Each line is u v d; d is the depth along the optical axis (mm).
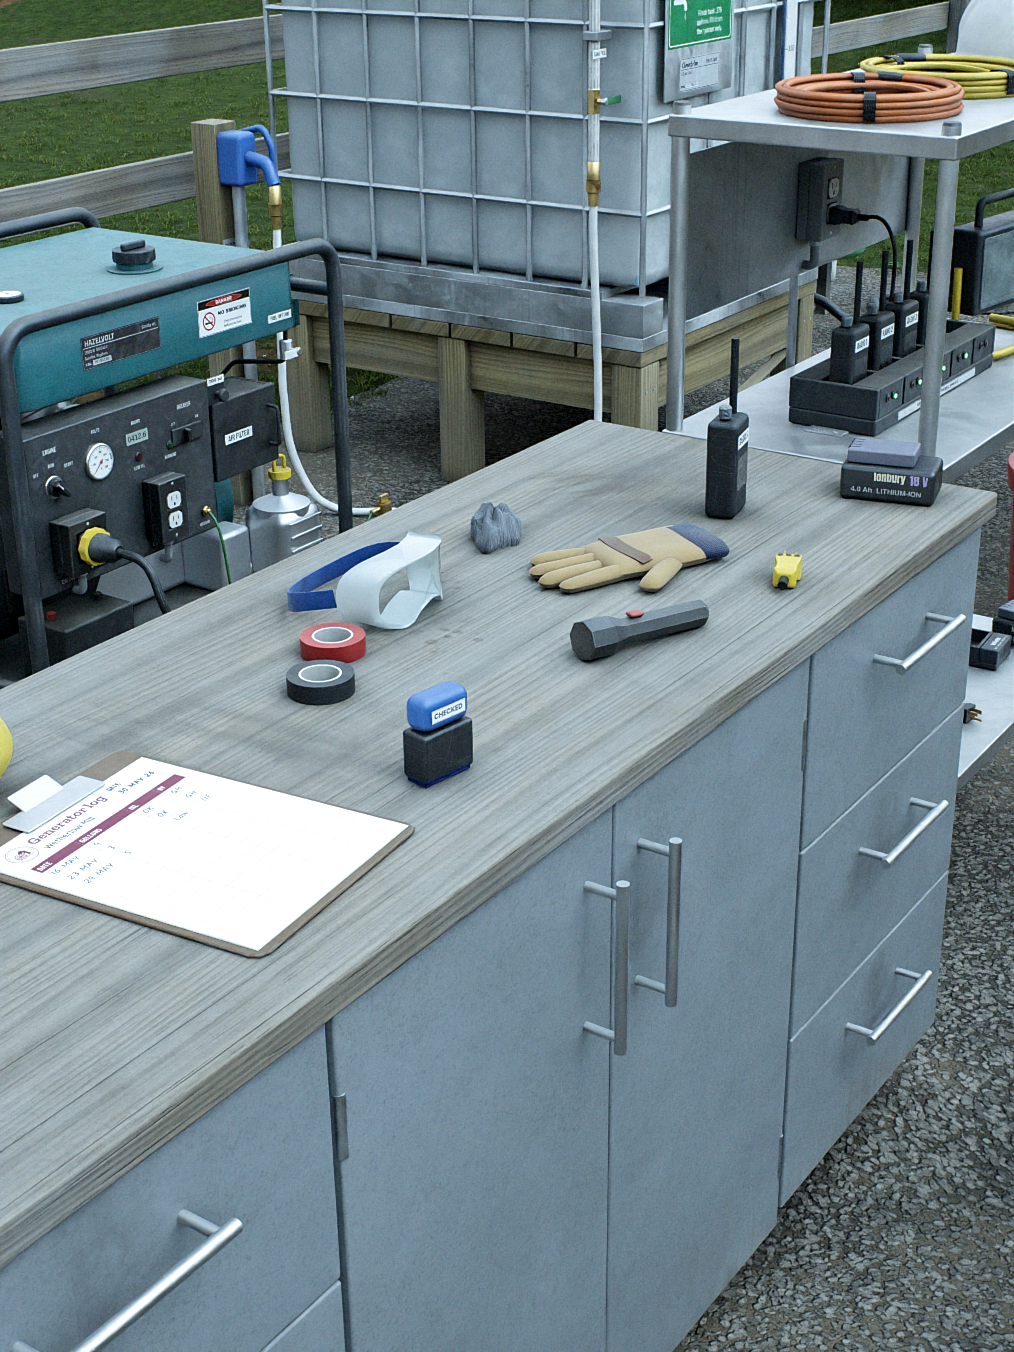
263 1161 1369
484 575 2114
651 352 4804
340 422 3975
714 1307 2322
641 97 4562
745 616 1996
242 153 4682
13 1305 1177
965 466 2673
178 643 1948
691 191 2693
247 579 2112
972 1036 2834
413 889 1492
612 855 1726
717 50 4728
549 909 1644
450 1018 1545
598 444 2555
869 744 2204
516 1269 1747
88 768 1682
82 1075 1273
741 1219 2203
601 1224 1881
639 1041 1859
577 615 2004
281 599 2056
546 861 1621
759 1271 2379
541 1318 1815
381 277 5146
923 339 2954
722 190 2767
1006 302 3167
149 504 3559
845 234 3152
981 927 3113
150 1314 1297
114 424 3461
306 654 1900
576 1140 1791
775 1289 2349
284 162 6019
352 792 1643
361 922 1448
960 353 2949
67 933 1438
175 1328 1325
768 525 2253
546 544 2203
